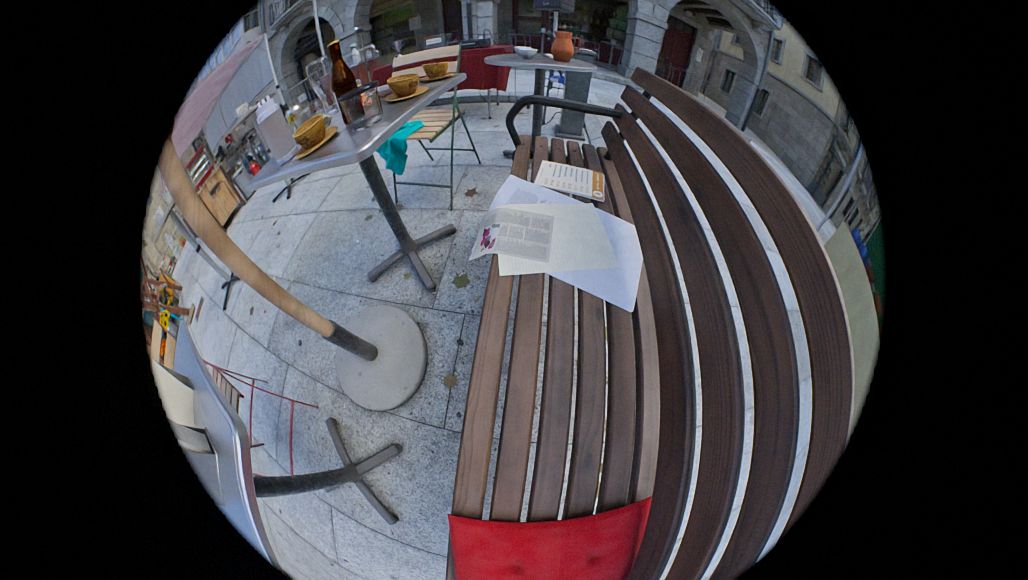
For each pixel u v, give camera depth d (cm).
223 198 118.0
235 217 152.3
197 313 72.7
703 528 8.7
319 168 29.6
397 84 37.8
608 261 51.4
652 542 13.7
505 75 147.8
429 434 67.0
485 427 33.3
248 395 57.4
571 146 80.1
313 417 63.0
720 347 21.9
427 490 55.0
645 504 22.0
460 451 31.0
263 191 170.6
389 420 68.3
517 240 53.3
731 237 23.0
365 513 43.9
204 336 64.0
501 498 26.6
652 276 40.5
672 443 23.3
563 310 45.0
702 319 26.5
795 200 11.4
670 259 37.4
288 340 80.0
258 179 31.7
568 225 56.7
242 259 22.0
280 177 30.3
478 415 34.3
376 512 45.5
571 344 41.4
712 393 20.6
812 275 9.2
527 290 47.1
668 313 34.1
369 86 26.8
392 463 59.2
